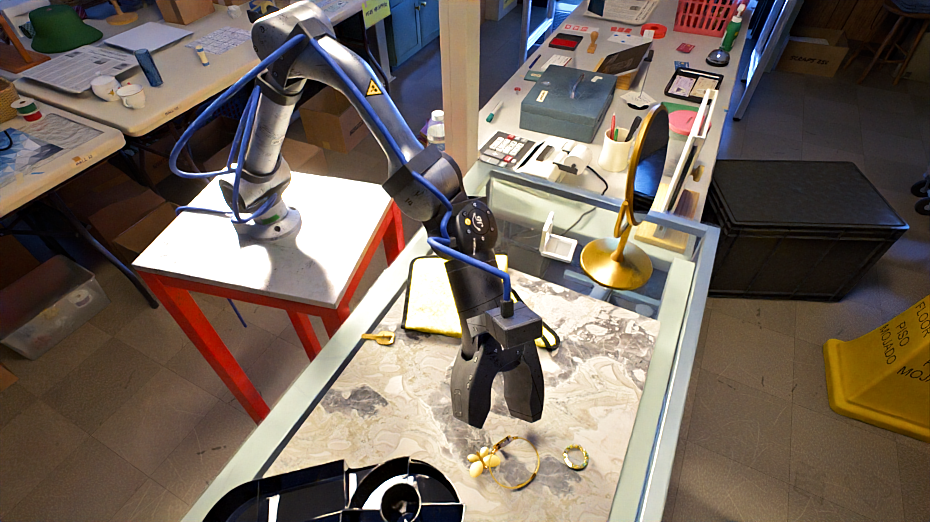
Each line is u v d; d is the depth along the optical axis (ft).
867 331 6.021
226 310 6.502
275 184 2.717
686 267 2.714
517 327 1.434
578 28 6.813
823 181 5.933
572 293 2.486
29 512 4.781
